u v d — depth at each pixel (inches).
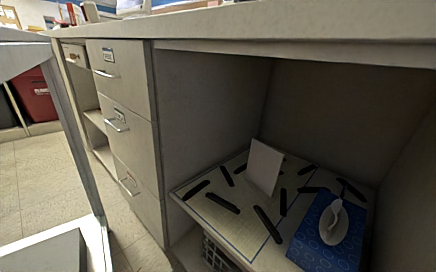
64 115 22.78
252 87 29.78
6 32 8.00
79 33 25.85
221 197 23.08
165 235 27.21
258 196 23.70
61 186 44.75
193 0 215.96
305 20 6.51
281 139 35.38
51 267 20.33
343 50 6.76
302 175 28.66
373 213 22.42
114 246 32.29
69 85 44.83
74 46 31.46
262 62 29.30
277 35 7.32
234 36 8.70
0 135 60.32
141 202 29.68
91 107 49.73
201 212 20.72
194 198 22.61
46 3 287.85
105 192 43.93
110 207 39.98
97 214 31.10
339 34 5.97
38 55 13.07
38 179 46.44
